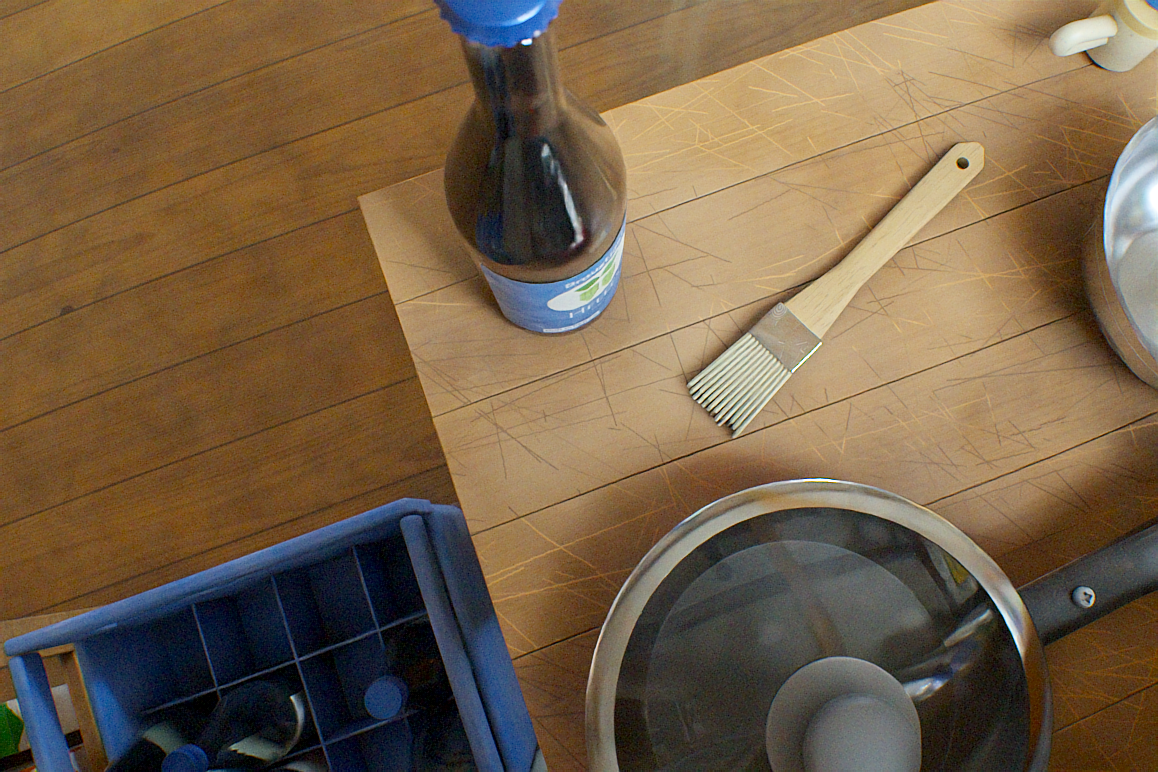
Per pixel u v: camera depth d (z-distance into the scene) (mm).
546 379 433
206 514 1238
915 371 432
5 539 1235
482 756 670
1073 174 447
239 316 1285
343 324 1281
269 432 1256
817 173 449
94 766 907
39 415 1264
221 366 1273
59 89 1350
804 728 329
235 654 899
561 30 1353
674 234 445
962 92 455
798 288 439
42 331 1285
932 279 439
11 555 1231
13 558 1230
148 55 1357
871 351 433
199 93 1344
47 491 1246
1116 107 454
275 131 1332
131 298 1291
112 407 1265
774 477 424
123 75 1352
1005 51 459
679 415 429
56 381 1272
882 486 423
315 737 884
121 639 854
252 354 1275
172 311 1287
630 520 421
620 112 456
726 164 450
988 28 462
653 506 422
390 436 1253
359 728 838
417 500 747
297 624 870
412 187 450
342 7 1364
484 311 439
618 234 333
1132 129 452
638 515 422
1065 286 438
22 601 1220
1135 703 404
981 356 432
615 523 421
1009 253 441
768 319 428
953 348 433
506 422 430
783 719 331
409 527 699
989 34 461
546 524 421
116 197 1318
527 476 425
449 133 1328
